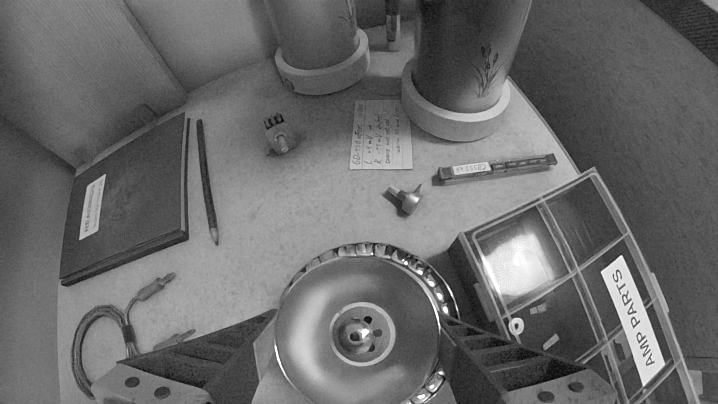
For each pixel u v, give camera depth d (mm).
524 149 222
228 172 241
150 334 183
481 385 67
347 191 221
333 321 144
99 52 184
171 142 250
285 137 224
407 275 120
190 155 256
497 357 81
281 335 117
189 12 233
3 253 160
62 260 207
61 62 166
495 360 81
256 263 203
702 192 130
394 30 261
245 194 229
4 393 112
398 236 202
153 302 195
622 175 222
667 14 110
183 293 197
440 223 203
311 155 238
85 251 208
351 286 141
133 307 194
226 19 261
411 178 220
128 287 202
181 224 215
